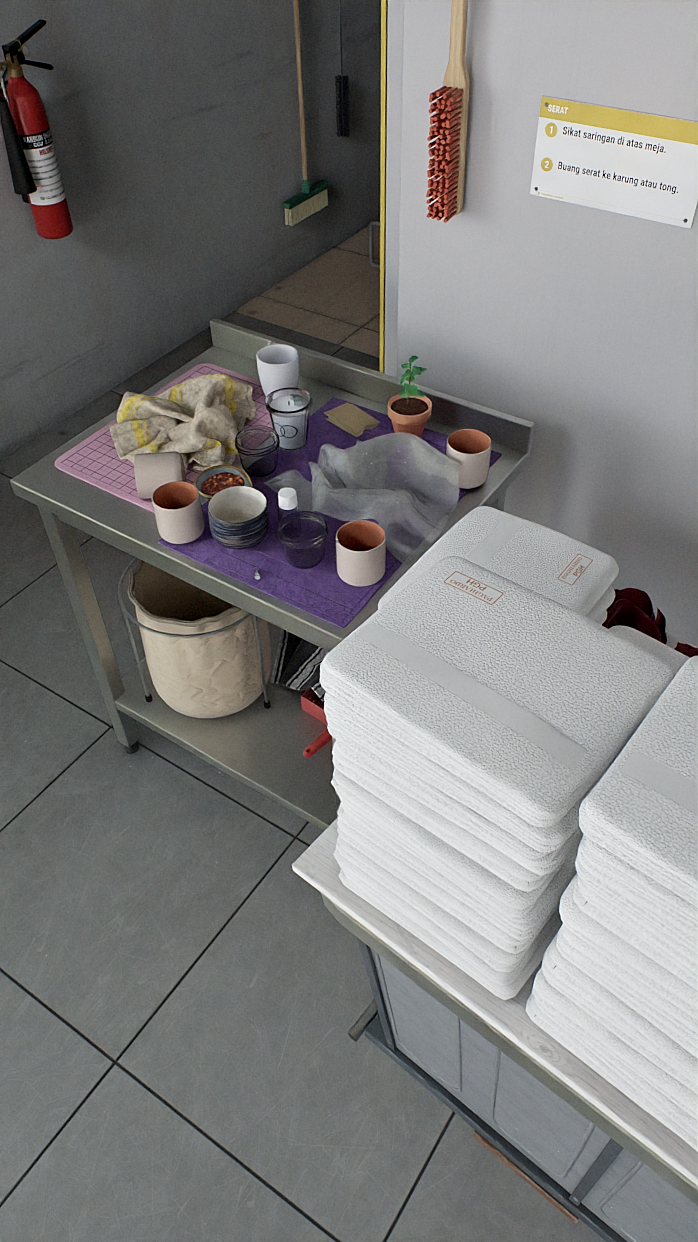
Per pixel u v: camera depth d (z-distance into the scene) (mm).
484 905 915
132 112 3066
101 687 2099
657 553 1963
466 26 1488
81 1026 1808
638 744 733
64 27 2734
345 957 1896
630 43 1395
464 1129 1664
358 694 828
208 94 3318
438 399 1738
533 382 1873
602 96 1464
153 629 1829
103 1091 1722
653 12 1353
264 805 2162
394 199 2005
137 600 1874
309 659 2182
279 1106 1697
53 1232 1564
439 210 1685
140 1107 1701
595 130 1498
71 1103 1708
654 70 1400
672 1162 907
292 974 1873
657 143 1457
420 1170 1619
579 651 844
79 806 2170
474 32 1515
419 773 828
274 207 3881
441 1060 1399
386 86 1859
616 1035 895
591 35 1419
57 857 2074
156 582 2022
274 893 2002
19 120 2606
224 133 3462
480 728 784
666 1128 925
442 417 1760
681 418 1735
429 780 822
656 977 773
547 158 1571
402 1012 1368
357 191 4346
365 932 1105
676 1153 909
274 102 3625
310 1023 1803
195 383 1821
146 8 2950
